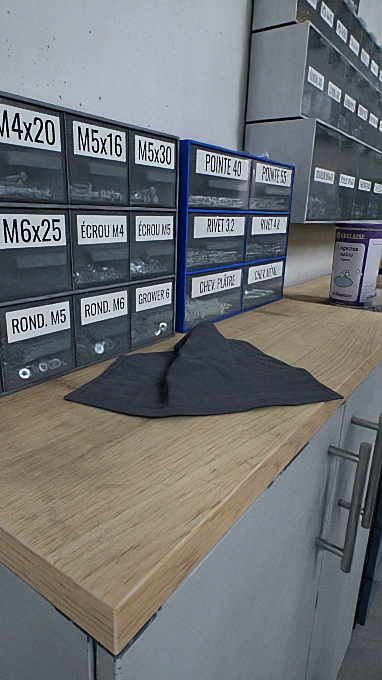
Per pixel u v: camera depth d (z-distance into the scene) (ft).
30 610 0.839
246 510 1.060
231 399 1.408
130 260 1.742
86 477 0.990
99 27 1.999
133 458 1.070
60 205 1.418
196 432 1.205
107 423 1.238
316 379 1.601
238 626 1.168
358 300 3.469
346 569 1.678
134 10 2.145
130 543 0.800
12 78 1.716
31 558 0.791
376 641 3.717
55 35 1.830
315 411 1.369
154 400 1.381
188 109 2.622
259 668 1.418
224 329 2.258
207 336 1.695
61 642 0.794
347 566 1.674
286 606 1.557
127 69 2.179
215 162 2.087
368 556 3.316
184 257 2.043
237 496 0.980
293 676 1.890
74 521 0.851
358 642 3.701
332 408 1.539
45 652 0.841
